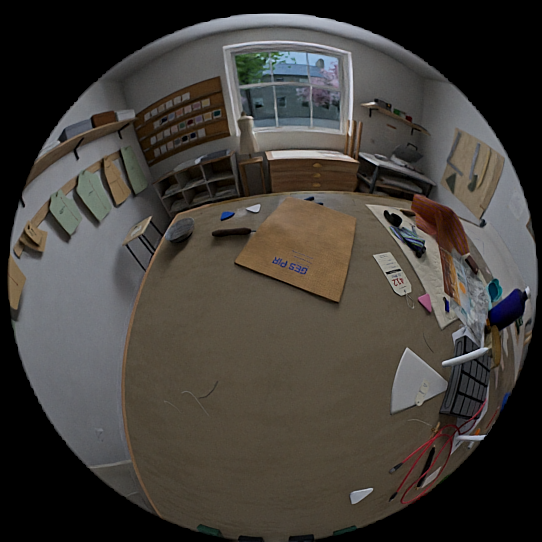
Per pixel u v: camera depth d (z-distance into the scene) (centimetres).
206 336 22.4
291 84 76.2
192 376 18.5
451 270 23.9
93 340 59.6
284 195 46.0
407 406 11.6
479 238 32.5
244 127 105.8
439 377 12.0
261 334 22.2
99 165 50.1
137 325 23.6
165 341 21.8
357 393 15.4
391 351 17.9
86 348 49.0
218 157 124.9
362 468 6.9
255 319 23.6
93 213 61.2
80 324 49.4
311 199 42.4
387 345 18.6
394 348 18.0
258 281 27.6
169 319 24.3
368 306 22.9
